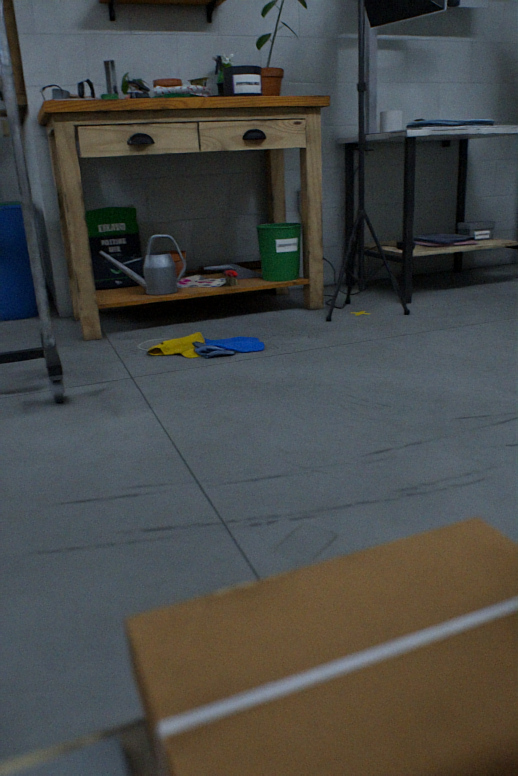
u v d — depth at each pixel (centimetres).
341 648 49.7
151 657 49.8
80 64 270.8
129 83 235.3
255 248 323.7
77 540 115.9
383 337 237.8
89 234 276.8
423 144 339.6
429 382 187.7
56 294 297.8
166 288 266.2
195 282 289.3
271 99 250.4
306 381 194.3
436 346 223.0
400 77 323.7
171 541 114.1
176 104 238.5
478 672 46.5
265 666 48.3
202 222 310.1
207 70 289.8
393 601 54.7
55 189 277.6
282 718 43.6
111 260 260.4
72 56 268.8
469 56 333.7
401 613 53.2
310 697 45.2
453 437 150.1
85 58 270.8
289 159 316.1
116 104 231.1
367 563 60.1
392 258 295.6
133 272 265.2
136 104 233.5
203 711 44.3
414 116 332.9
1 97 427.1
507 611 52.5
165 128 240.8
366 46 284.5
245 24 289.6
